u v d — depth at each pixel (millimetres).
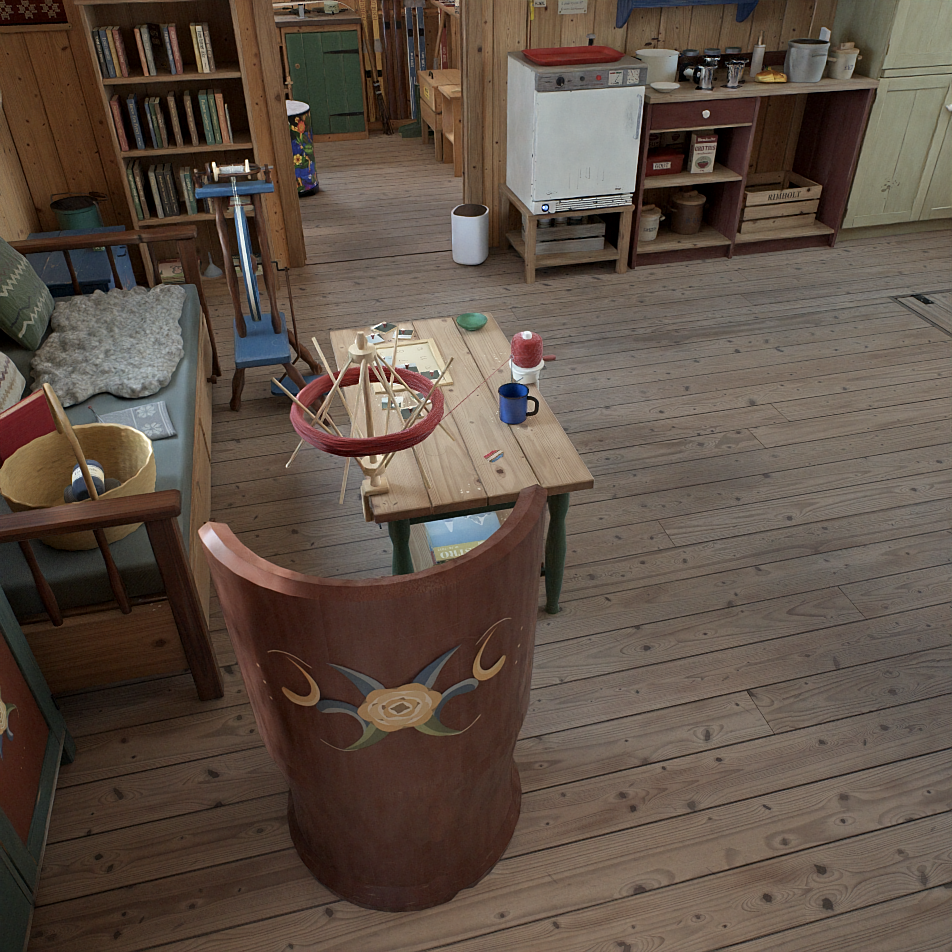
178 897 1722
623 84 3775
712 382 3436
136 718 2089
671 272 4384
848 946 1632
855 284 4235
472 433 2224
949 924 1664
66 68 3722
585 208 4076
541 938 1649
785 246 4608
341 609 1148
